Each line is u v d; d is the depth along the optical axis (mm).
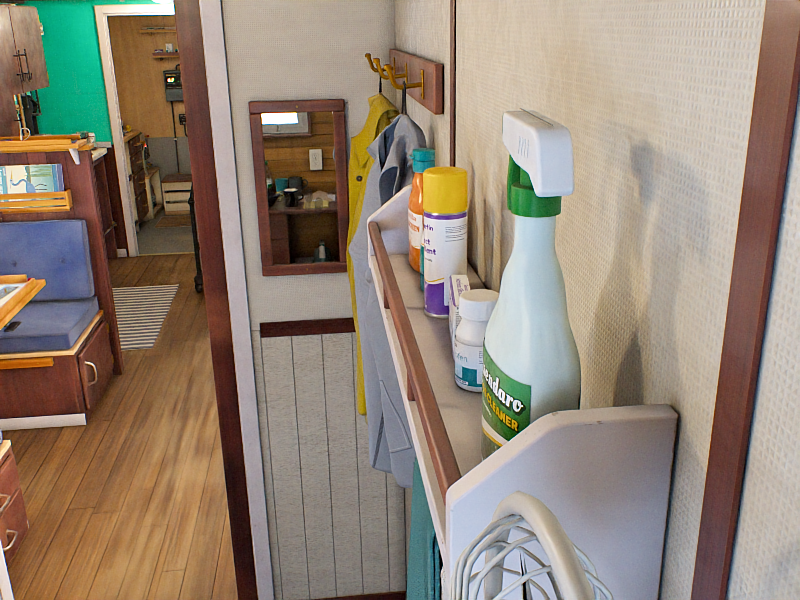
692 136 443
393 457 1507
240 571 2540
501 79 886
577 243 653
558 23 672
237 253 2102
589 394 644
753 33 377
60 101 6053
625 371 563
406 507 2392
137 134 7281
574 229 659
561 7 661
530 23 757
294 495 2381
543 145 477
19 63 4871
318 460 2351
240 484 2436
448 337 866
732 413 408
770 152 361
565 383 513
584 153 624
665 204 483
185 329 4938
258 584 2456
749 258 384
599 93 584
